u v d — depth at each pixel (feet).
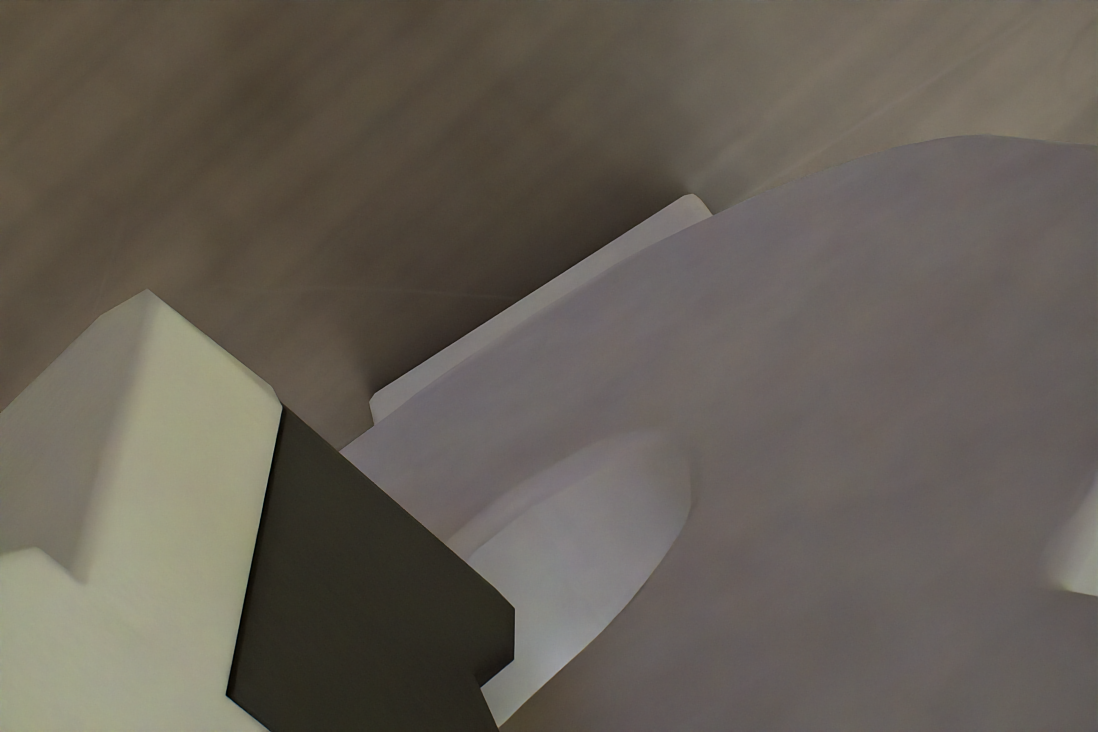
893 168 0.350
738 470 0.299
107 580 0.205
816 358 0.313
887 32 0.407
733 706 0.255
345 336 0.411
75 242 0.402
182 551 0.216
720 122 0.408
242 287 0.407
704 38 0.404
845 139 0.411
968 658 0.238
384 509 0.250
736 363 0.325
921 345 0.299
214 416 0.237
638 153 0.408
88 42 0.393
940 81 0.410
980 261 0.309
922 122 0.412
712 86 0.406
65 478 0.224
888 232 0.332
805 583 0.268
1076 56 0.411
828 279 0.331
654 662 0.272
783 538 0.279
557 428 0.340
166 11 0.393
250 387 0.246
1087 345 0.276
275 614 0.222
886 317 0.311
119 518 0.212
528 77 0.402
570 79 0.403
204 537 0.221
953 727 0.230
